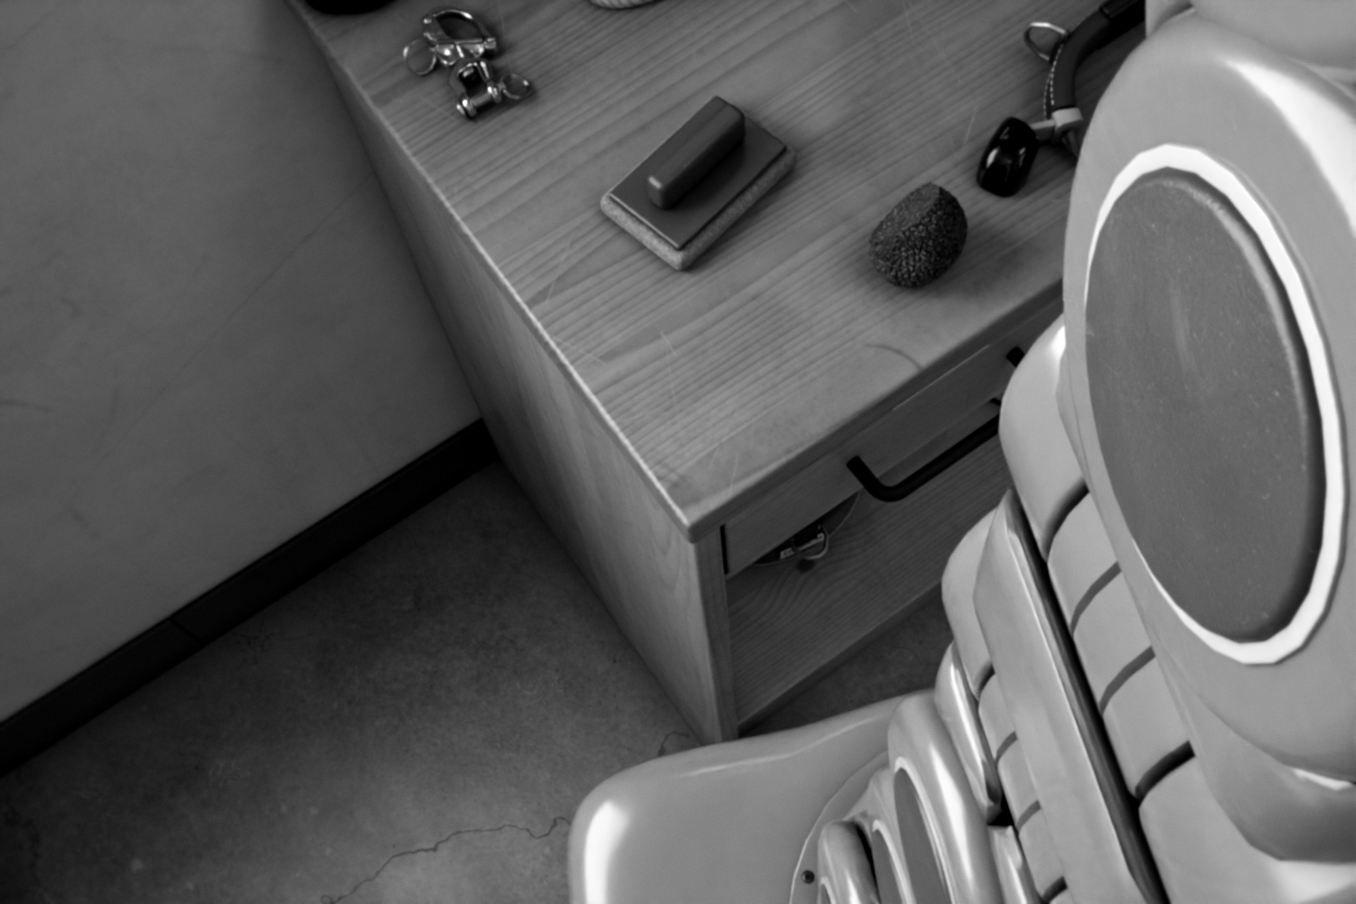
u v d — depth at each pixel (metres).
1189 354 0.153
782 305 0.777
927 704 0.369
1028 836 0.298
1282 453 0.139
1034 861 0.297
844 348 0.763
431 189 0.829
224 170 1.024
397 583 1.578
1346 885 0.184
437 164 0.832
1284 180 0.134
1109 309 0.174
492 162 0.830
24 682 1.404
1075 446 0.221
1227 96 0.141
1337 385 0.131
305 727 1.515
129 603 1.407
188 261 1.075
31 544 1.233
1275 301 0.136
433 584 1.575
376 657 1.543
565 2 0.877
